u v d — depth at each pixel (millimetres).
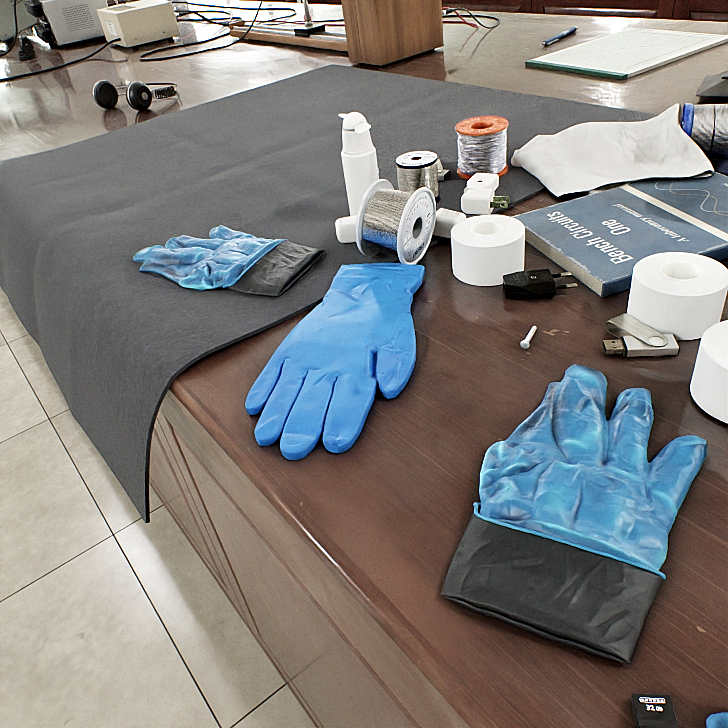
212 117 1109
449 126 896
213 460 534
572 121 844
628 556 304
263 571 719
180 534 1516
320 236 662
